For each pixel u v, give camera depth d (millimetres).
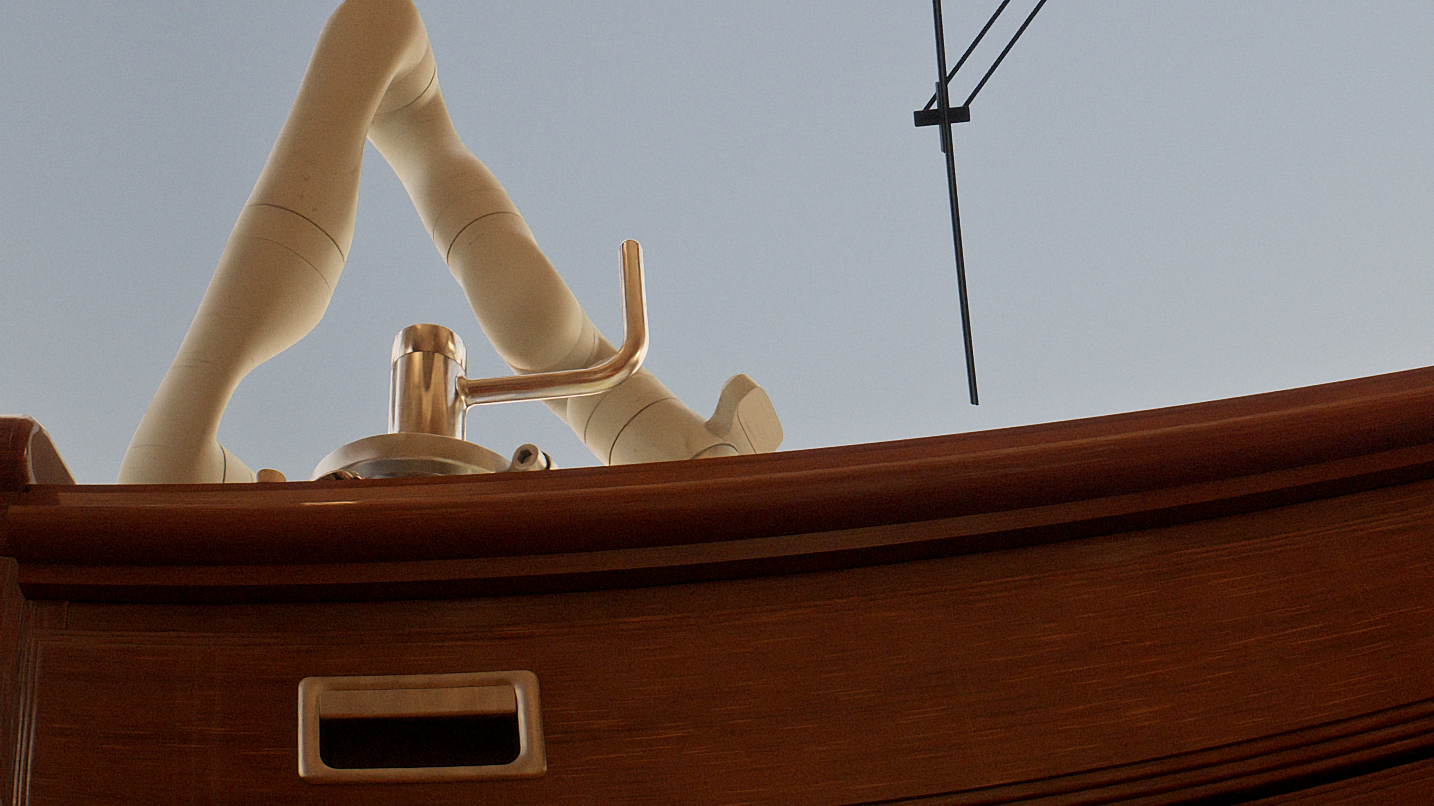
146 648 402
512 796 399
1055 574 511
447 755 418
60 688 377
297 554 454
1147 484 549
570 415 973
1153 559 522
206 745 381
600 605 483
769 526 507
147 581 433
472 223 1045
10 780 361
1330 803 447
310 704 402
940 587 500
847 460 531
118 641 403
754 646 460
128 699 383
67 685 379
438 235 1054
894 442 550
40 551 420
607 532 488
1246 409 577
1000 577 523
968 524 528
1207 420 570
